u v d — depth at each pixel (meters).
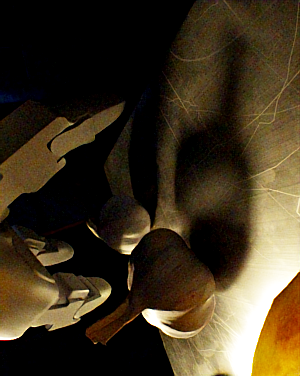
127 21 1.116
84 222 1.045
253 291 0.100
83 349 2.125
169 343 0.233
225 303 0.122
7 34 2.301
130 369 2.069
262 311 0.098
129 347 2.295
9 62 2.238
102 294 0.176
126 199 0.174
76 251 2.956
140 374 2.076
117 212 0.167
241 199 0.093
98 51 1.975
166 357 2.213
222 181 0.100
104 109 0.113
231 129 0.088
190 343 0.182
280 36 0.061
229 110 0.086
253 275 0.097
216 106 0.091
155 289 0.106
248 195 0.089
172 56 0.107
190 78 0.100
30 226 2.599
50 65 1.883
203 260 0.131
